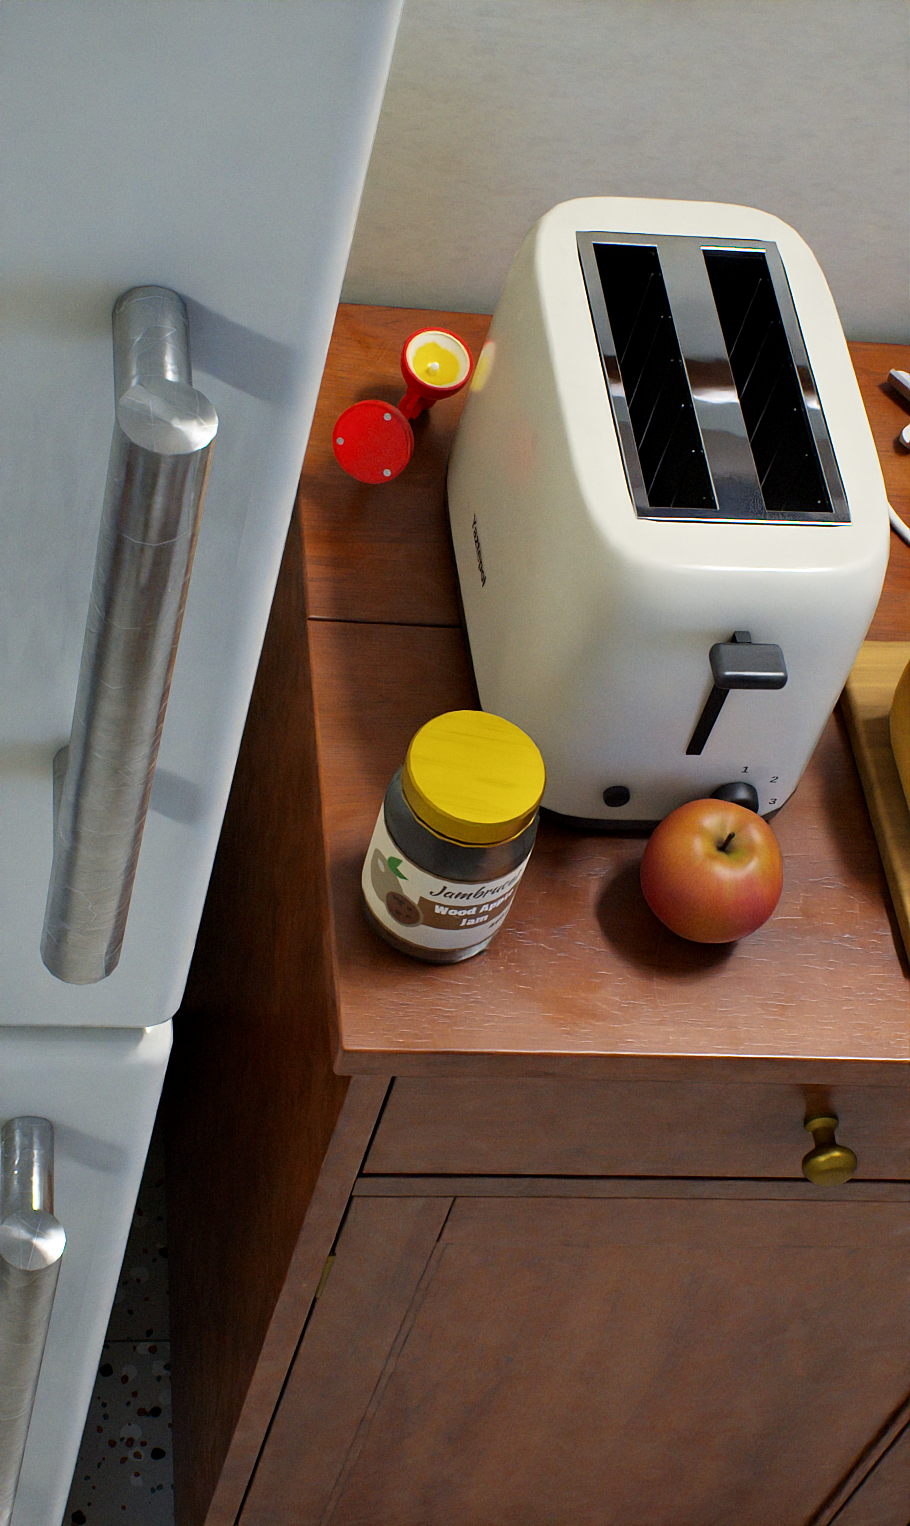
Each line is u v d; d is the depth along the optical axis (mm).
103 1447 2014
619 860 1344
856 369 1589
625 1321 1581
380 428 1410
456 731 1227
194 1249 1851
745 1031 1299
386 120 1451
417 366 1468
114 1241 997
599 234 1326
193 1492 1796
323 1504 1740
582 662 1253
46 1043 886
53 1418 1115
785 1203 1458
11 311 614
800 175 1512
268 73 567
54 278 608
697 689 1262
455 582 1419
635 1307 1567
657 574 1209
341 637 1393
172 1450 2022
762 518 1235
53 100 568
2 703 730
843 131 1490
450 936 1263
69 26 553
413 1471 1733
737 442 1261
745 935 1295
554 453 1254
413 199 1498
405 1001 1271
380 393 1501
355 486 1457
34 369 630
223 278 612
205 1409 1758
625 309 1362
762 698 1274
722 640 1237
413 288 1552
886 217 1544
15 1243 873
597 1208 1443
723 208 1357
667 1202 1445
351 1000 1265
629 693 1259
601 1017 1287
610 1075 1291
